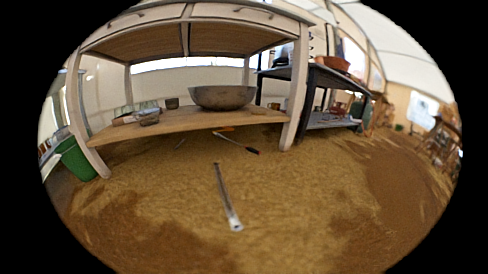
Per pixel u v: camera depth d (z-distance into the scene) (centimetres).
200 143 69.0
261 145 70.1
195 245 17.4
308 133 94.5
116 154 48.8
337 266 8.0
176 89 82.3
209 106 51.1
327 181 42.0
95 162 23.2
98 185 24.5
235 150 63.4
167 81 74.6
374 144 82.4
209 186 38.7
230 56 67.3
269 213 29.5
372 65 154.2
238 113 51.6
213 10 11.5
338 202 31.2
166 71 68.6
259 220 27.1
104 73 36.7
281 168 50.4
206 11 11.2
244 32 28.8
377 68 170.1
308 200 33.6
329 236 19.3
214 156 56.9
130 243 10.3
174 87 80.5
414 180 29.4
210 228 23.4
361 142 84.3
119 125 36.1
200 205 30.6
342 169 49.1
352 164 52.9
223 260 14.2
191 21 14.0
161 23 10.0
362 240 13.9
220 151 61.6
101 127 62.5
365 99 82.1
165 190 33.8
